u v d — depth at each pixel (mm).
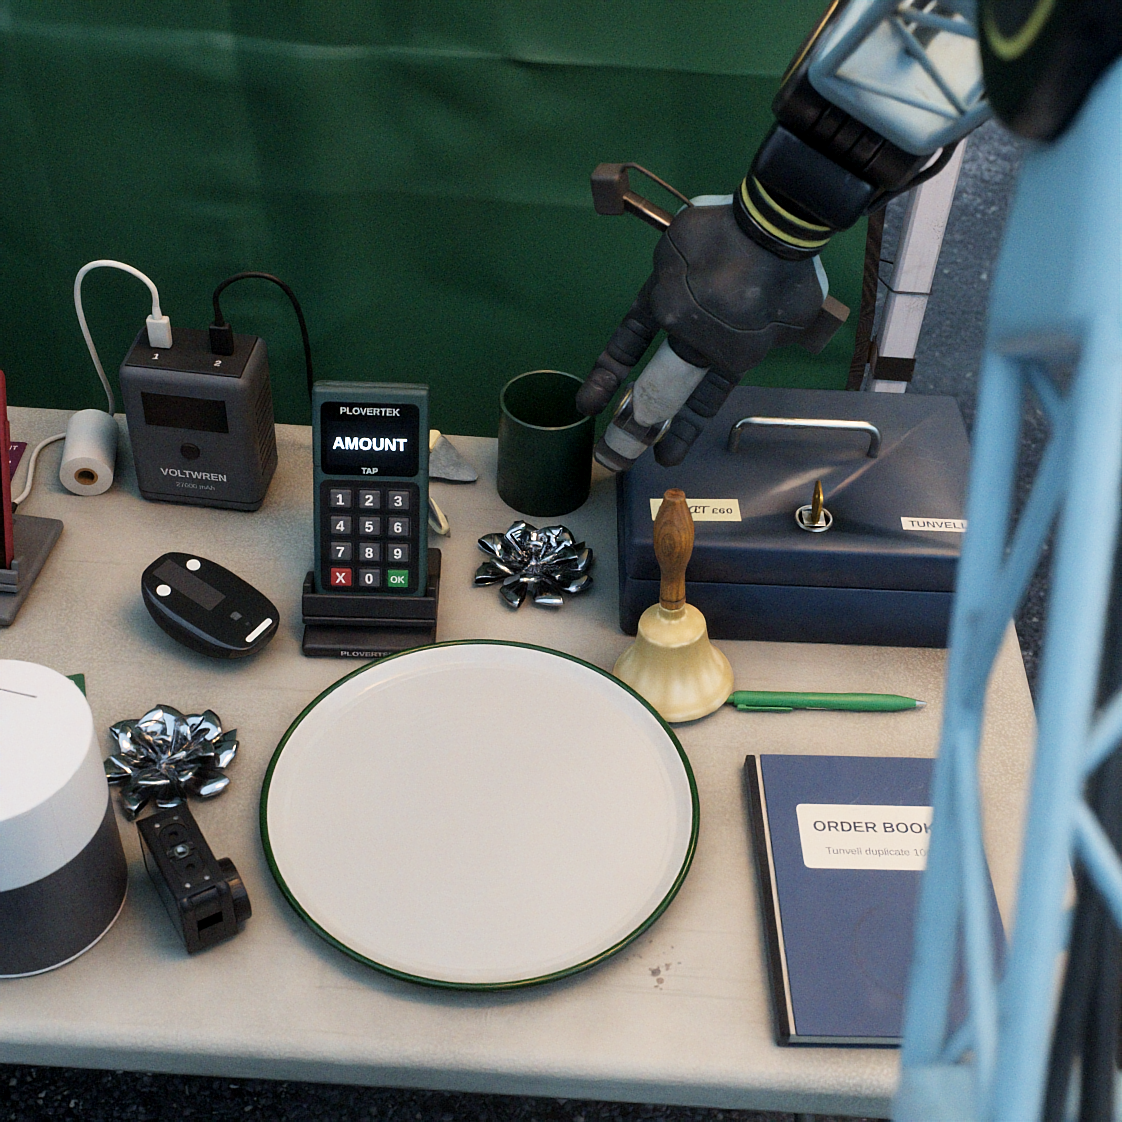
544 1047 871
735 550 1045
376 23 1180
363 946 900
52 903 853
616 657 1088
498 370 1395
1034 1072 343
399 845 954
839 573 1059
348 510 1047
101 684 1047
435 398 1418
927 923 418
